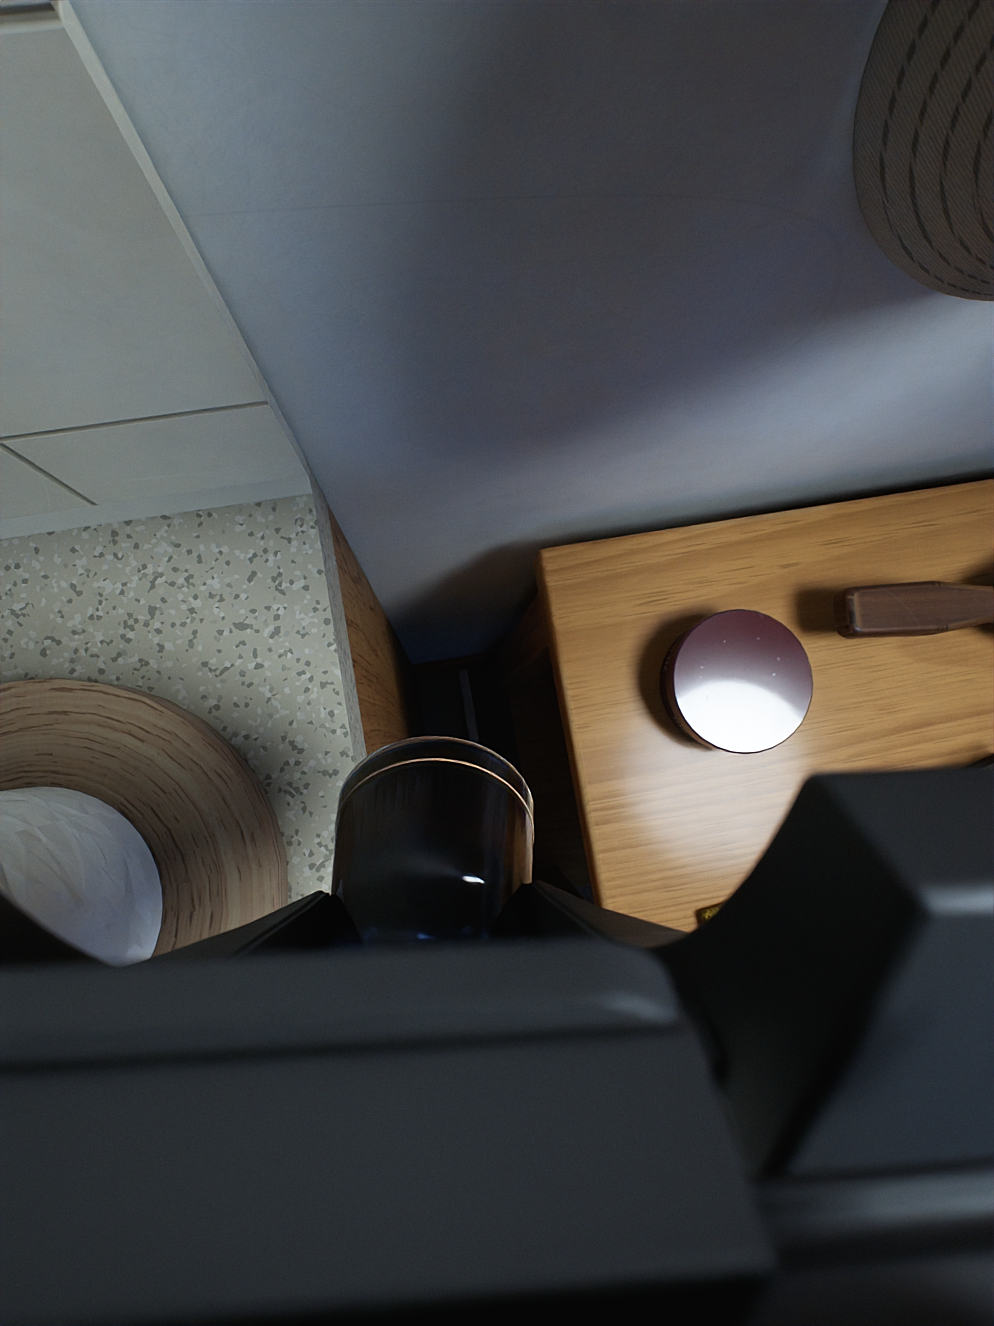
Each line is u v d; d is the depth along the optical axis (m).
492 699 1.169
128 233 0.128
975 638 0.405
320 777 0.250
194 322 0.157
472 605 0.640
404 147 0.130
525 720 1.013
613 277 0.181
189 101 0.114
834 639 0.401
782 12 0.117
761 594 0.401
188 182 0.130
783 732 0.364
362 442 0.254
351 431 0.244
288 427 0.227
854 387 0.282
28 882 0.162
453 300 0.179
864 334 0.238
